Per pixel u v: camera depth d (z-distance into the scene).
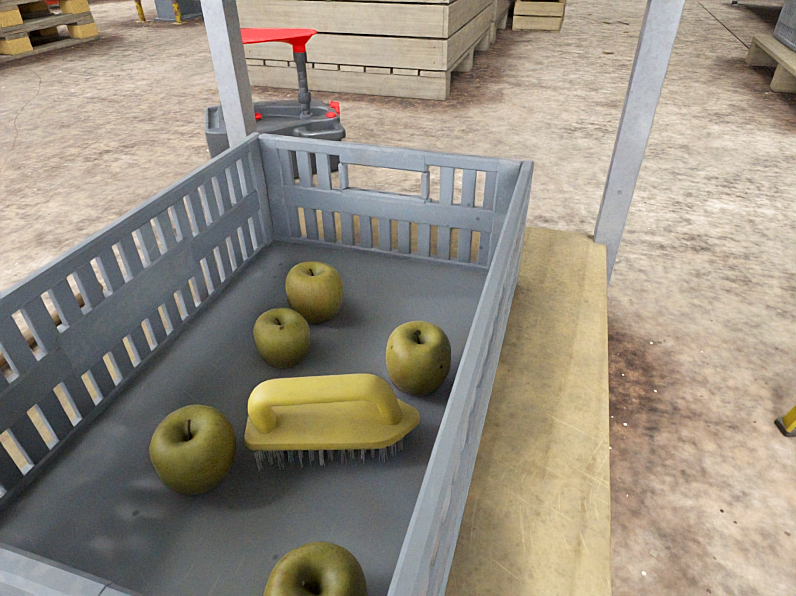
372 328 0.665
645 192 1.572
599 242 0.854
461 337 0.649
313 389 0.464
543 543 0.449
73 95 2.471
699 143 1.902
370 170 1.721
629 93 0.722
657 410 0.883
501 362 0.630
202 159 1.809
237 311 0.695
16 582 0.250
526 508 0.475
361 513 0.459
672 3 0.651
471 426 0.400
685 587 0.651
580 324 0.688
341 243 0.818
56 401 0.501
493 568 0.432
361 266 0.782
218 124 1.591
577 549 0.444
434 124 2.094
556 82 2.602
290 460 0.497
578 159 1.786
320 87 2.487
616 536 0.705
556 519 0.466
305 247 0.828
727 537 0.703
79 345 0.513
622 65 2.884
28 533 0.446
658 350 1.004
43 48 3.266
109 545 0.437
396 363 0.539
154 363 0.615
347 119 2.153
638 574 0.664
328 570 0.359
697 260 1.263
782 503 0.743
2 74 2.813
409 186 1.618
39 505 0.468
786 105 2.269
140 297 0.581
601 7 4.665
